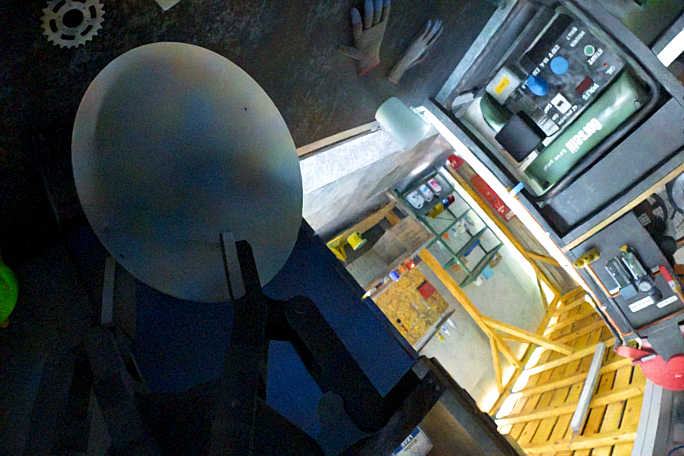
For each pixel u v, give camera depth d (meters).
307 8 0.475
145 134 0.188
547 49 0.921
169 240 0.220
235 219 0.215
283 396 0.457
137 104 0.160
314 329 0.122
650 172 0.736
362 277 4.484
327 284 0.578
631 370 2.586
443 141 4.563
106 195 0.209
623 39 0.624
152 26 0.330
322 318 0.126
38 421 0.082
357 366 0.114
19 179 0.337
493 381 4.360
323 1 0.482
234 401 0.099
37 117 0.301
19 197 0.355
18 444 0.280
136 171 0.214
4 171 0.309
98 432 0.337
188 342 0.447
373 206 4.893
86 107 0.110
